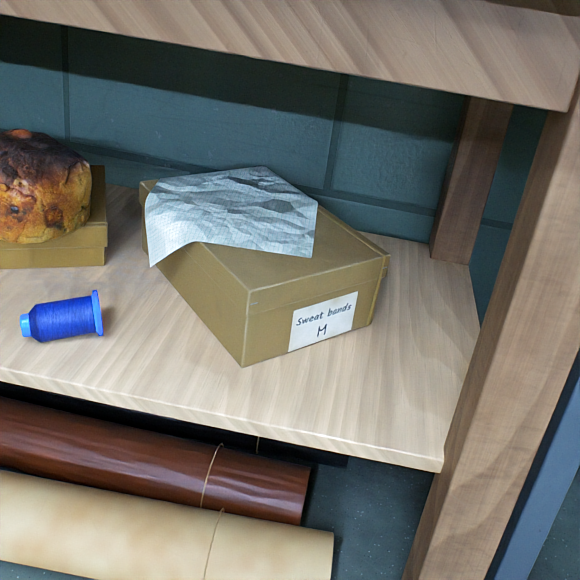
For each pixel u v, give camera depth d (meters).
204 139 0.999
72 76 0.983
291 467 0.936
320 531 0.840
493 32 0.377
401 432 0.587
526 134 0.932
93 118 1.008
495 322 0.475
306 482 0.910
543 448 0.686
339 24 0.386
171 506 0.835
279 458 1.063
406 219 1.014
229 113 0.976
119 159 1.035
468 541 0.546
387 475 1.065
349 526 0.960
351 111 0.950
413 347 0.714
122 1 0.397
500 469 0.506
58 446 0.913
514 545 0.735
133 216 0.905
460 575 0.565
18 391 1.037
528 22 0.372
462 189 0.874
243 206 0.757
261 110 0.968
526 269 0.429
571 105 0.388
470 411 0.500
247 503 0.888
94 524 0.787
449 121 0.938
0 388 1.039
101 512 0.802
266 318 0.624
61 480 0.921
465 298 0.833
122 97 0.987
